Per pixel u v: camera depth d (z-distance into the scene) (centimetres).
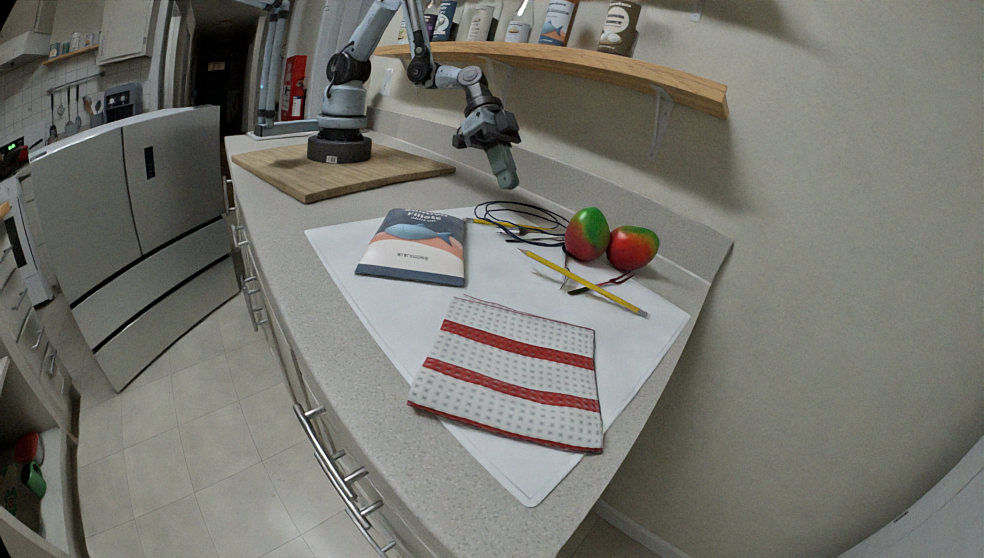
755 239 50.6
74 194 29.6
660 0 45.7
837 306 42.0
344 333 24.3
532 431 20.1
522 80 71.9
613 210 65.9
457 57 73.2
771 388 53.7
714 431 64.2
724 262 55.7
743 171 48.7
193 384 83.6
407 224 38.1
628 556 81.7
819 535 45.7
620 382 27.7
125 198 54.0
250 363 105.5
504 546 13.9
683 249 58.7
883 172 30.3
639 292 44.9
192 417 73.1
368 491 43.3
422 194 58.4
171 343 89.6
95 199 39.8
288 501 69.2
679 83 40.1
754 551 59.7
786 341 50.2
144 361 72.8
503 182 50.5
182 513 45.0
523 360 26.3
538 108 71.8
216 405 82.8
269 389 100.1
